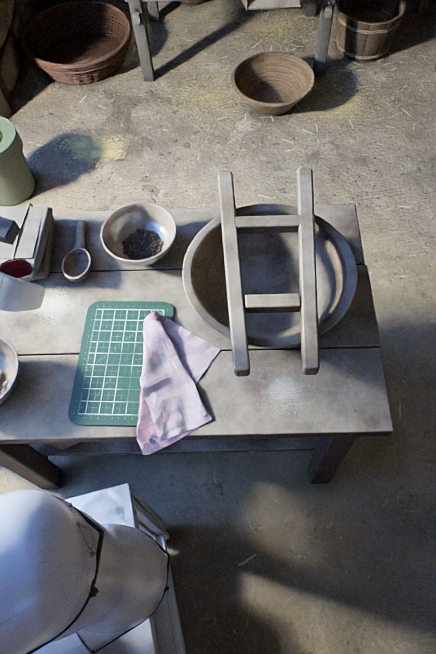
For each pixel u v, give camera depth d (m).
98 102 2.328
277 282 1.117
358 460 1.540
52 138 2.225
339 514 1.469
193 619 1.354
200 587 1.389
